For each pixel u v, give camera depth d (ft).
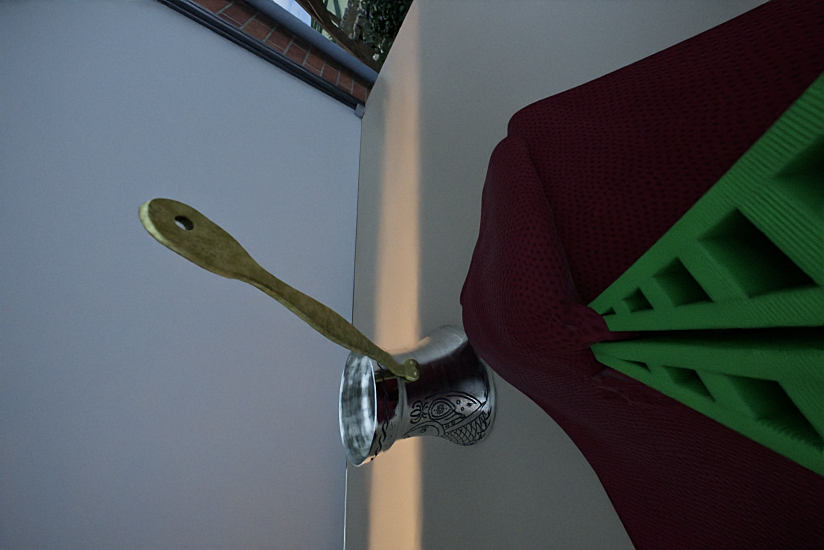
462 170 0.711
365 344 0.298
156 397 0.700
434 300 0.677
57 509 0.521
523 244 0.181
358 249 1.406
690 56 0.191
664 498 0.217
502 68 0.665
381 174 1.373
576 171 0.223
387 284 0.961
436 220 0.767
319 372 1.001
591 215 0.204
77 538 0.517
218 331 0.868
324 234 1.378
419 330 0.704
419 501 0.546
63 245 0.737
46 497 0.520
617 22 0.419
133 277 0.801
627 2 0.412
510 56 0.648
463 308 0.300
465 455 0.473
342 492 0.846
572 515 0.313
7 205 0.703
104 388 0.650
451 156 0.782
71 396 0.610
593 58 0.442
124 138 0.996
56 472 0.543
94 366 0.658
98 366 0.662
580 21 0.485
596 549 0.286
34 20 1.002
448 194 0.744
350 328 0.281
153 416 0.678
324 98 2.125
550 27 0.550
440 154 0.846
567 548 0.309
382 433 0.335
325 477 0.840
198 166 1.132
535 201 0.191
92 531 0.533
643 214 0.181
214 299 0.910
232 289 0.963
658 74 0.202
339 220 1.501
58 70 0.967
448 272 0.654
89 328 0.687
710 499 0.182
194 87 1.345
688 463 0.180
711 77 0.175
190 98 1.293
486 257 0.262
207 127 1.267
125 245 0.830
